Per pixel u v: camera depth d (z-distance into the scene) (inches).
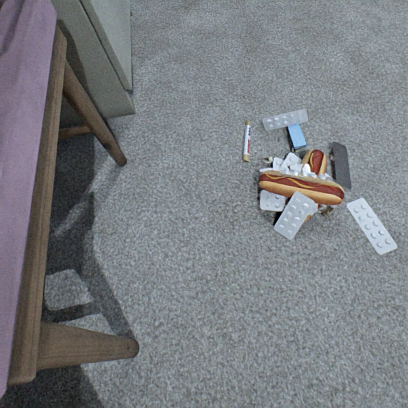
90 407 19.76
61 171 30.49
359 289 21.25
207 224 25.36
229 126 30.61
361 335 19.82
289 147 28.29
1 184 9.99
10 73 12.79
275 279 22.35
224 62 35.85
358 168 26.19
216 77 34.67
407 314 20.08
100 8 25.25
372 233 22.95
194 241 24.73
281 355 19.83
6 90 12.21
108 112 32.66
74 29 24.50
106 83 29.42
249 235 24.37
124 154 30.55
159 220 26.16
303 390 18.73
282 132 29.31
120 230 26.16
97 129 24.66
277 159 27.31
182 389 19.59
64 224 27.23
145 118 32.79
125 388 20.05
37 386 20.80
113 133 32.26
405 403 17.77
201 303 22.17
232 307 21.75
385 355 19.09
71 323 22.67
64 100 30.45
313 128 29.06
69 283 24.31
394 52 32.92
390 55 32.77
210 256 23.91
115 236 25.93
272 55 35.35
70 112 31.90
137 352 20.83
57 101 16.35
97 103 31.38
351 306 20.77
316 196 22.47
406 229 22.96
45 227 12.42
